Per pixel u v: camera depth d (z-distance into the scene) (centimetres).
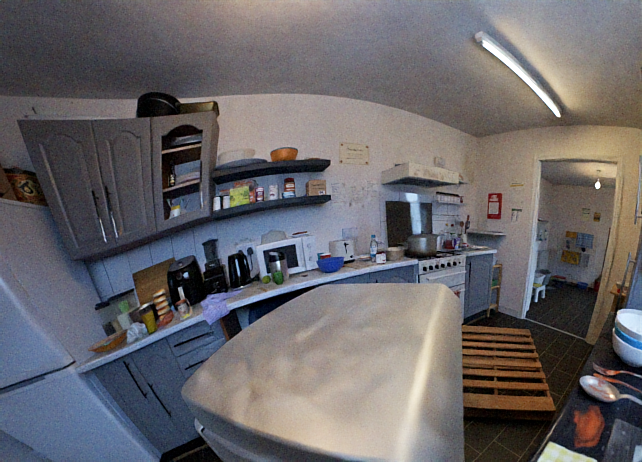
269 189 99.5
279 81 61.5
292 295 122.7
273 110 80.5
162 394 47.1
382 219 196.4
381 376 34.4
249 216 107.2
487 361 184.2
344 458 20.8
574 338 248.5
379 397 30.1
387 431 24.8
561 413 35.7
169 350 52.1
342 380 32.6
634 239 173.0
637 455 25.4
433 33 57.5
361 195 171.4
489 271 262.1
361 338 45.1
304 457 21.5
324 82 85.2
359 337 45.4
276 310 57.5
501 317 297.0
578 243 422.6
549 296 392.8
